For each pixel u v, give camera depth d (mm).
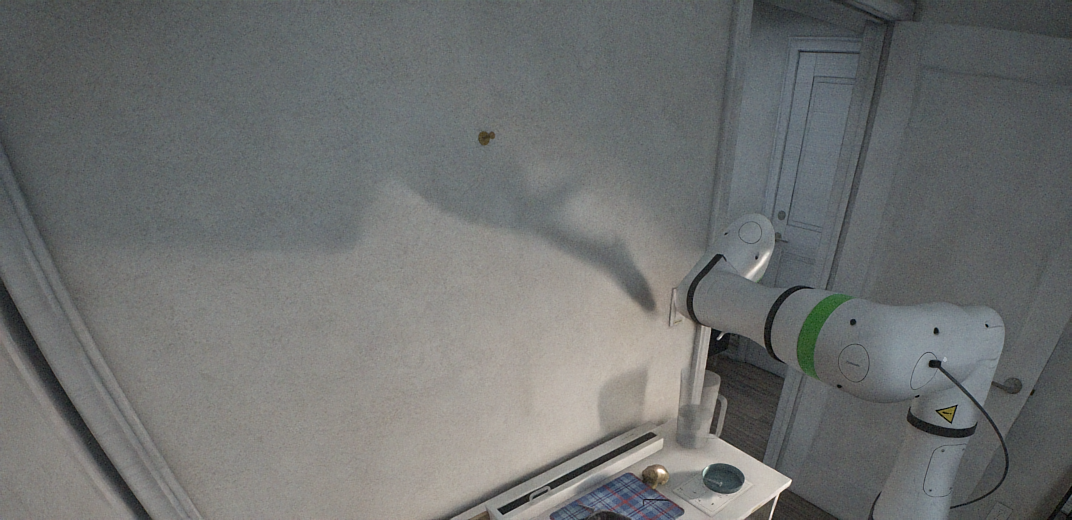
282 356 824
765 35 2530
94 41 430
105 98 476
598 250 1144
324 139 685
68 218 522
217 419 804
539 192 969
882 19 1336
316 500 1016
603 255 1161
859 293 1896
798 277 3166
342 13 596
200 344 727
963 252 1540
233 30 527
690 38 967
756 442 3007
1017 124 1231
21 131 430
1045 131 1183
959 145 1387
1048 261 1356
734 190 3212
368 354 927
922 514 775
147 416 725
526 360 1185
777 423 2561
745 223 864
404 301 917
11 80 395
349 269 821
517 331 1123
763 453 2921
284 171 675
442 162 819
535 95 849
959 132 1366
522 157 905
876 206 1686
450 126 792
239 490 894
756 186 3077
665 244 1268
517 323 1112
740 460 1493
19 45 382
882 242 1738
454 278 957
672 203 1206
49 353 580
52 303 551
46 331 565
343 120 686
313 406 909
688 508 1333
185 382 740
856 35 2186
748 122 2897
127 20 440
